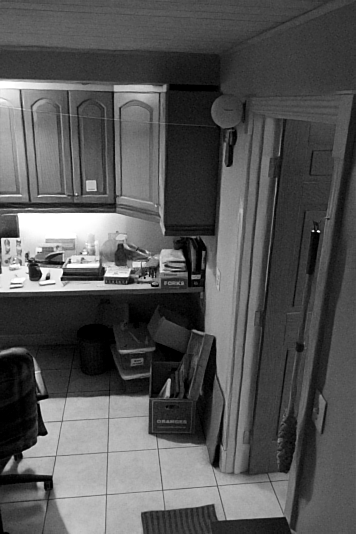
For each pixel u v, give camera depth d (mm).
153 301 3866
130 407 3106
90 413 3035
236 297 2206
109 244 3531
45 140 3003
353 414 1127
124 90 2910
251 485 2497
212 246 2827
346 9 1129
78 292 3005
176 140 2535
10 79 2509
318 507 1341
